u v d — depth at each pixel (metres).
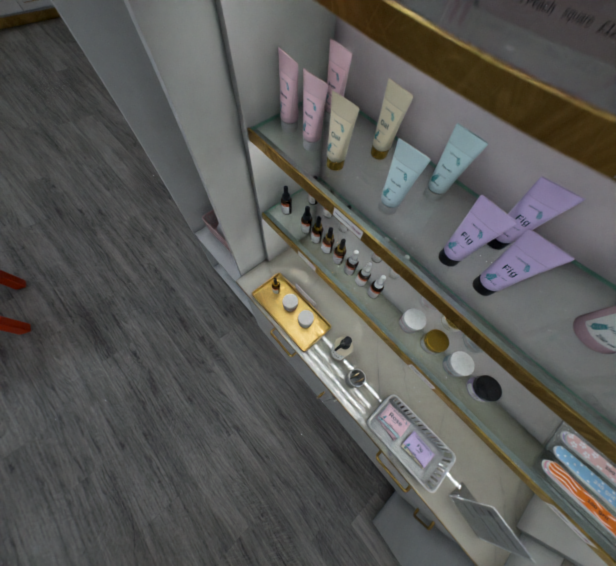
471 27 0.403
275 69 0.525
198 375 1.609
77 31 0.707
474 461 0.840
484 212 0.367
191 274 1.872
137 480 1.397
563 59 0.360
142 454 1.441
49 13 2.906
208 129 0.536
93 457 1.429
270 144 0.571
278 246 1.049
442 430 0.869
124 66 0.798
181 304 1.781
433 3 0.420
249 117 0.559
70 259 1.874
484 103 0.235
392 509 1.317
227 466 1.435
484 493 0.810
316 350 0.952
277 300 1.017
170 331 1.706
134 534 1.319
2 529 1.321
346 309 1.020
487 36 0.396
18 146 2.247
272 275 1.062
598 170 0.211
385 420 0.853
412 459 0.830
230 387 1.591
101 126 2.399
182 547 1.306
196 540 1.317
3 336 1.653
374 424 0.863
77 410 1.511
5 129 2.308
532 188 0.392
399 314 1.022
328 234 0.707
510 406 0.869
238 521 1.349
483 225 0.374
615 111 0.355
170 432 1.485
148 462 1.428
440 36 0.232
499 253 0.573
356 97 0.606
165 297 1.796
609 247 0.436
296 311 1.003
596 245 0.446
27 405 1.514
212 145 0.567
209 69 0.465
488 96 0.231
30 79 2.563
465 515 0.775
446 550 0.916
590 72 0.351
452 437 0.863
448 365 0.635
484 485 0.818
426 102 0.502
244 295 1.723
